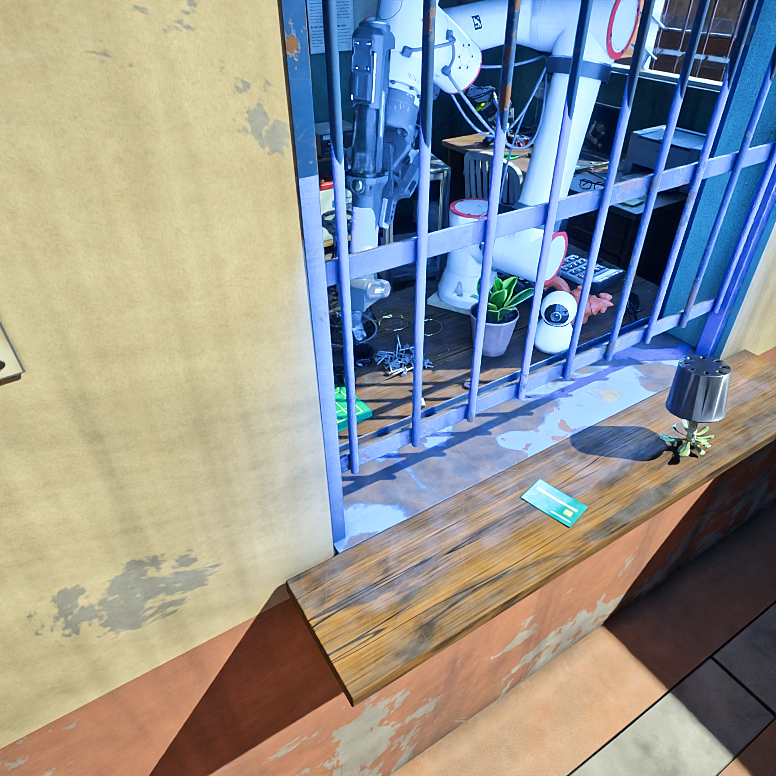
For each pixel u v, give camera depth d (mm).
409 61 759
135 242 473
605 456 988
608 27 1008
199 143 461
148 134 439
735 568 1927
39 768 742
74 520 579
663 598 1842
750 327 1217
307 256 579
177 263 501
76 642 665
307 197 546
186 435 598
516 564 819
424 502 911
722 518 1887
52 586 607
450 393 1129
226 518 690
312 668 978
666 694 1641
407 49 747
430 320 1347
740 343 1232
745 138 888
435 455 993
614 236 2509
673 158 2525
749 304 1156
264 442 660
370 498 918
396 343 1270
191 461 618
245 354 585
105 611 664
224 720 916
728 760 1479
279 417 652
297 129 508
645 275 2675
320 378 671
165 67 422
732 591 1860
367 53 679
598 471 961
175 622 737
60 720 717
